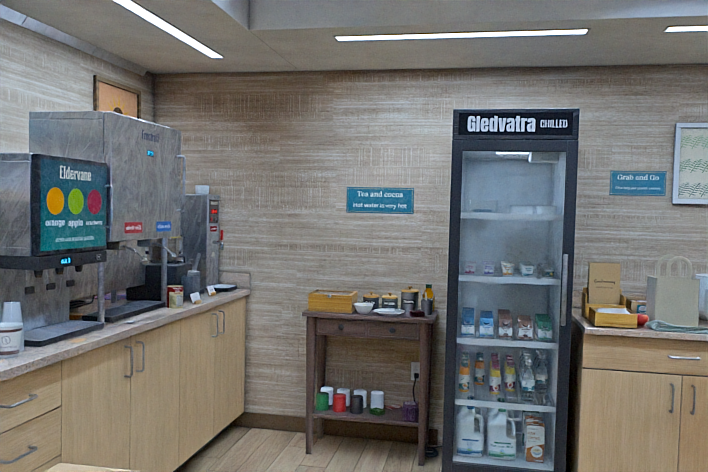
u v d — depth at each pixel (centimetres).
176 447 316.9
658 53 329.5
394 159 384.4
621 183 359.4
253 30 305.8
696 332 293.5
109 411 257.2
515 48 326.7
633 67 356.1
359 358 393.6
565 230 301.7
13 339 209.2
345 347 395.0
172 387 310.5
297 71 394.1
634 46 317.2
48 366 219.3
